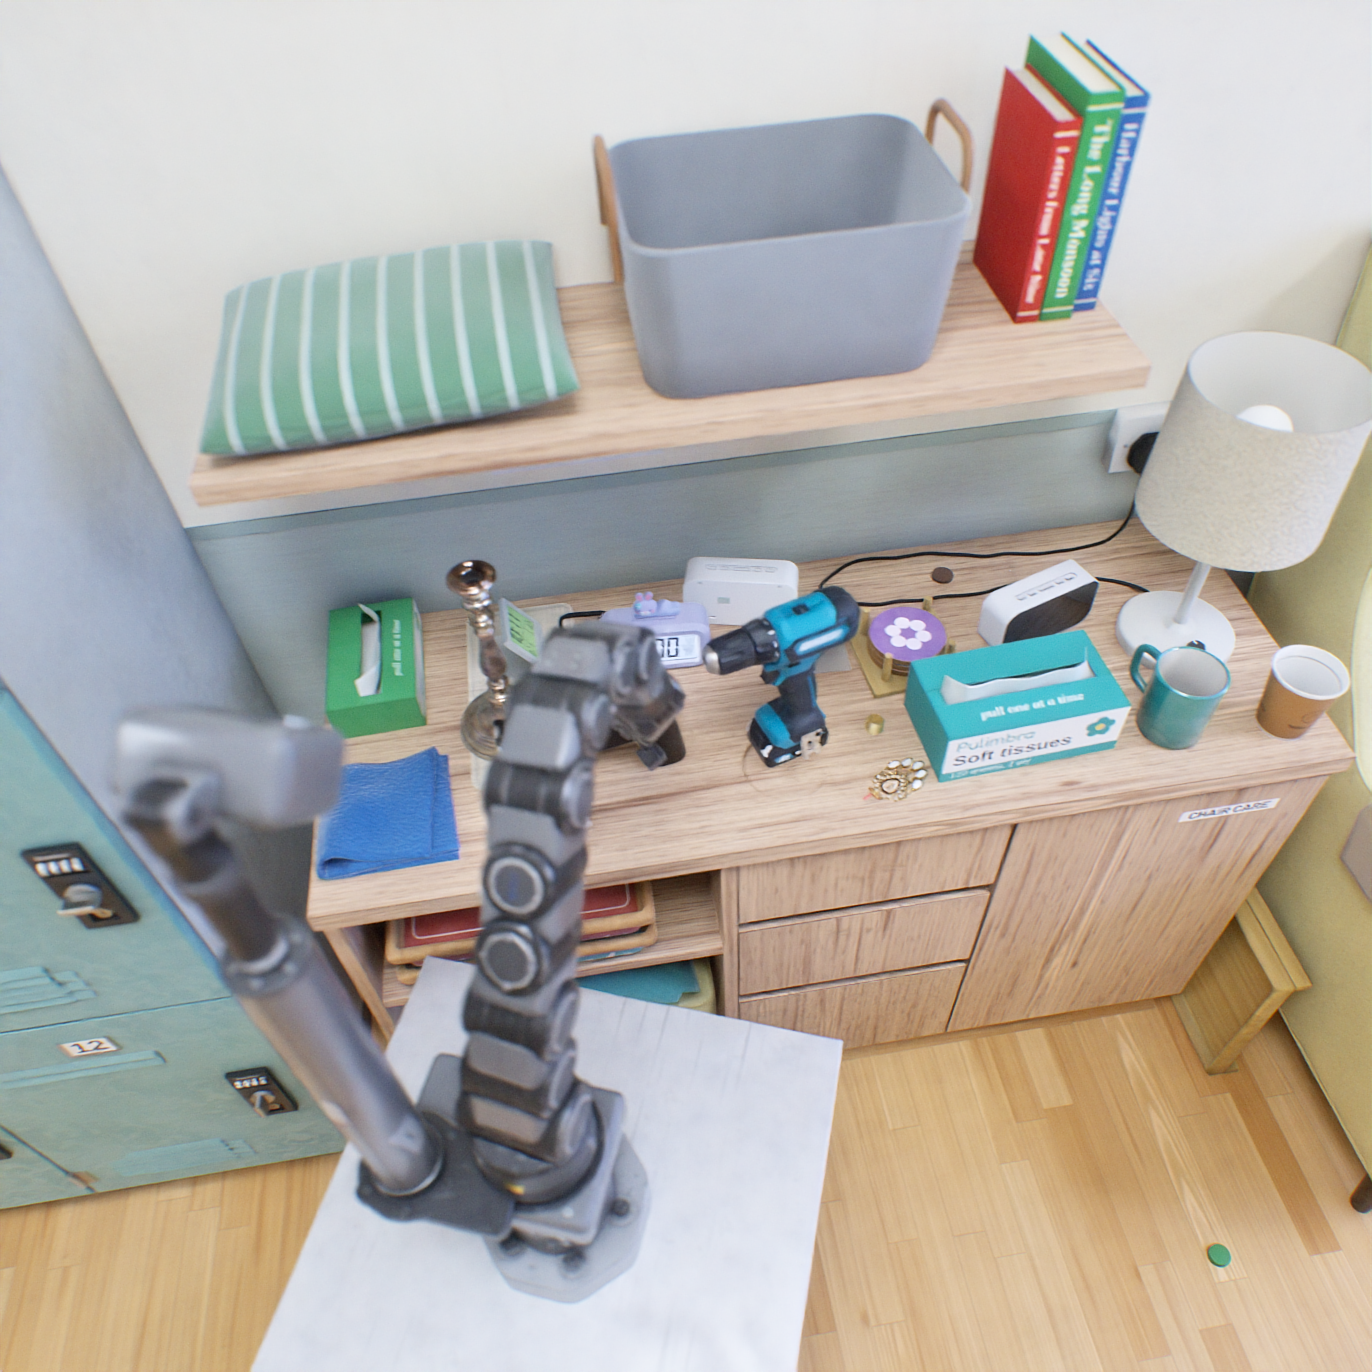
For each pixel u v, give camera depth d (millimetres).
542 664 763
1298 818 1365
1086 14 1027
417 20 947
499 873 729
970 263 1145
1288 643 1517
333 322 965
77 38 918
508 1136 824
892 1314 1553
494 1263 987
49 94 946
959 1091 1757
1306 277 1282
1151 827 1325
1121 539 1502
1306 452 1051
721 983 1528
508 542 1393
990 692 1227
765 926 1371
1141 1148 1688
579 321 1100
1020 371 1010
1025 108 975
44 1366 1553
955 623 1409
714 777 1262
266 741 529
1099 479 1468
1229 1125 1706
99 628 1039
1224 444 1080
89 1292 1614
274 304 995
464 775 1278
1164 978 1681
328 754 567
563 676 754
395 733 1325
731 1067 1143
